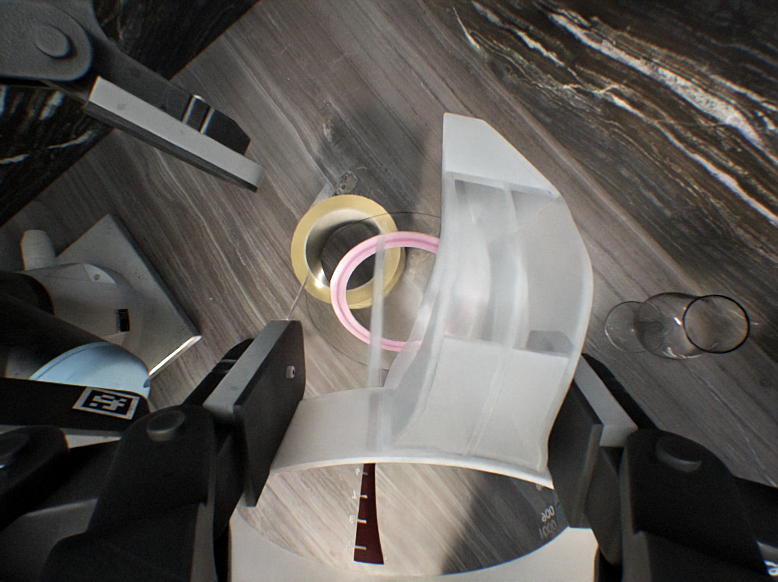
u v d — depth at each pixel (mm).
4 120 400
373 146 433
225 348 434
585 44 290
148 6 401
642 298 380
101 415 104
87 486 56
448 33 433
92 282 400
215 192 454
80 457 61
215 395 69
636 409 74
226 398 68
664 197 331
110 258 447
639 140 311
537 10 307
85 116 447
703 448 58
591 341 383
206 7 437
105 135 479
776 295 304
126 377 274
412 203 420
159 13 412
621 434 64
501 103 417
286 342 89
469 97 423
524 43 345
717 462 55
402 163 426
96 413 104
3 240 487
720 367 366
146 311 435
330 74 448
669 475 53
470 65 426
